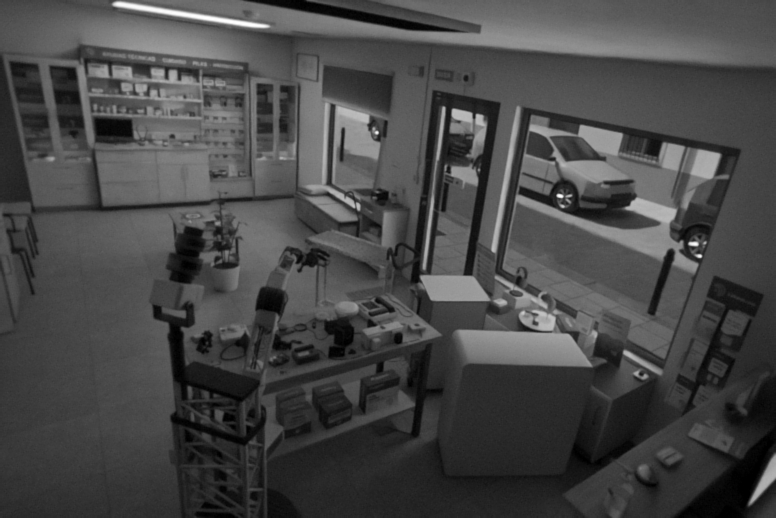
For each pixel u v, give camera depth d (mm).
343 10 1969
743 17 1181
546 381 2834
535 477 3124
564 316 3517
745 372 2863
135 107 6805
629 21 1488
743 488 2225
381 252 4039
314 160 7599
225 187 7542
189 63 6779
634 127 3238
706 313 2783
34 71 5982
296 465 2978
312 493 2801
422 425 3457
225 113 7528
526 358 2832
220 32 7106
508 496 2954
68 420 3086
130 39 6513
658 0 1115
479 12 1766
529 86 3925
